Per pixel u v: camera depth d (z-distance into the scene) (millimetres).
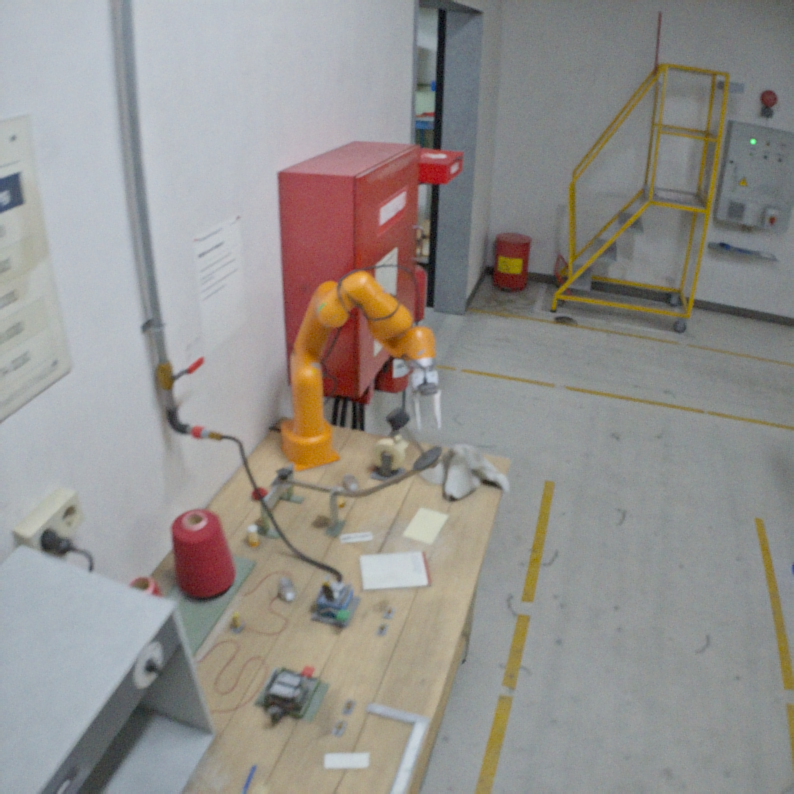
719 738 1914
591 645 2305
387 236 1938
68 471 1103
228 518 1585
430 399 3831
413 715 1120
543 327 4762
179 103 1202
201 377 1513
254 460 1796
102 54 956
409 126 2749
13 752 640
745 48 4100
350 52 1966
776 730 1912
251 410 1802
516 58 4703
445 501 1665
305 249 1765
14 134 823
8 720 677
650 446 3450
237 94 1400
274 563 1458
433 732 1822
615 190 5001
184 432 1366
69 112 925
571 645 2309
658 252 5139
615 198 5034
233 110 1401
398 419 1330
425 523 1589
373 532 1559
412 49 2579
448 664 1228
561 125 4872
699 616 2404
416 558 1476
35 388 984
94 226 1055
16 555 928
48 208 937
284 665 1215
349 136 2111
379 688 1177
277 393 1952
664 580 2586
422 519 1601
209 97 1297
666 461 3330
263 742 1063
